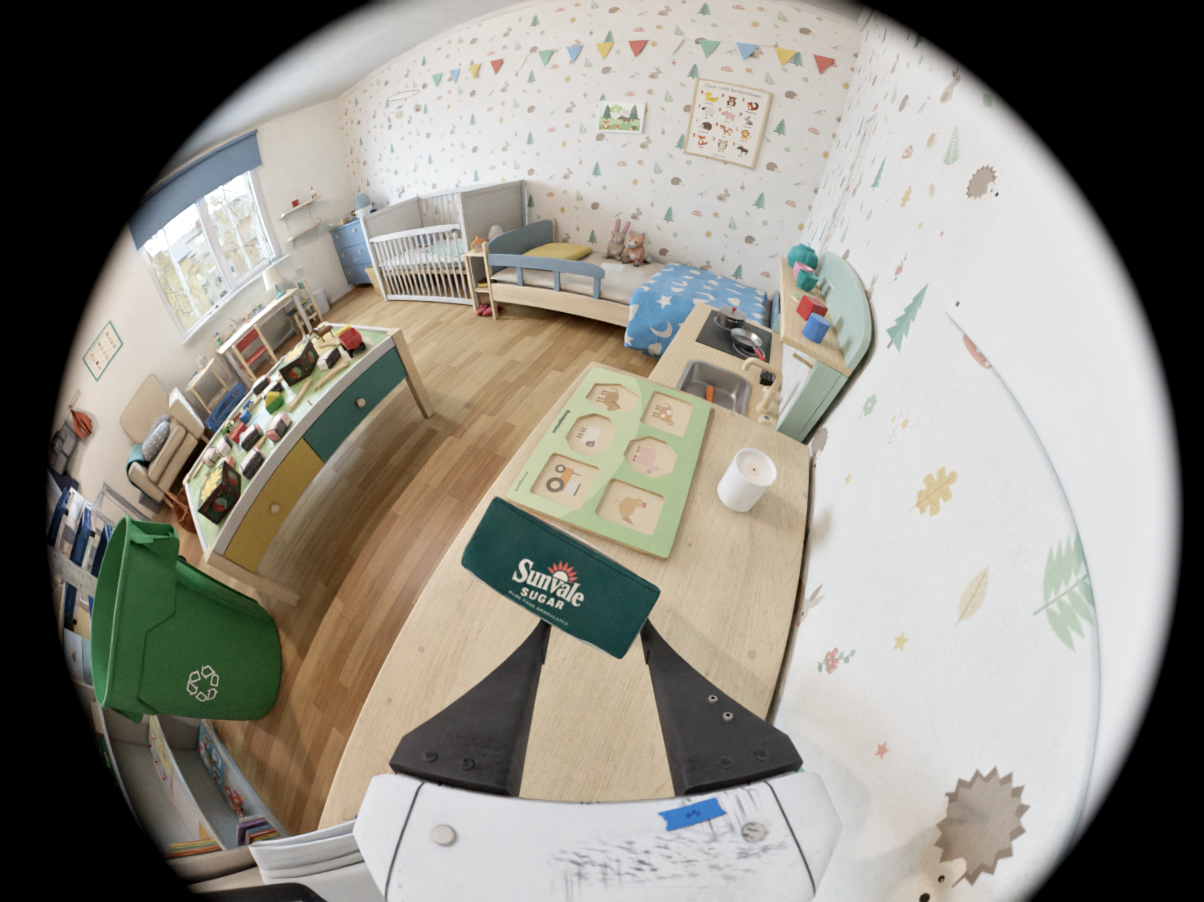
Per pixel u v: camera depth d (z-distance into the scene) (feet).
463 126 3.213
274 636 2.394
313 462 2.621
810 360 1.825
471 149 3.860
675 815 0.172
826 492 1.386
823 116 1.605
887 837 0.260
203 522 1.593
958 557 0.482
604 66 1.826
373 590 3.054
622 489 1.389
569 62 1.747
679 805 0.182
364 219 4.169
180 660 0.788
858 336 1.189
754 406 2.466
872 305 1.203
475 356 5.139
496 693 0.331
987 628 0.326
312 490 3.569
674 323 4.452
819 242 2.588
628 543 1.252
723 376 2.689
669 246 5.355
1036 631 0.194
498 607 1.117
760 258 4.787
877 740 0.487
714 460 1.532
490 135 3.517
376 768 0.737
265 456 2.077
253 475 1.942
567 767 0.865
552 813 0.173
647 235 5.289
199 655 1.063
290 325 5.920
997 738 0.179
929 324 0.697
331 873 0.194
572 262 4.242
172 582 0.937
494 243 4.448
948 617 0.455
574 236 5.789
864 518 0.990
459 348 5.265
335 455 3.902
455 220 5.751
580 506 1.333
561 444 1.459
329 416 2.626
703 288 4.712
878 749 0.465
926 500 0.663
